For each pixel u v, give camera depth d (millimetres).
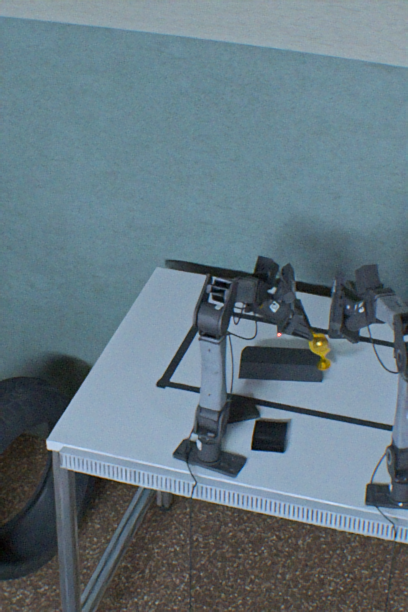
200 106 4082
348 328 3343
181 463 3346
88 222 4442
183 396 3593
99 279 4523
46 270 4600
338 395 3559
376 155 3903
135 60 4106
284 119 3981
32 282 4648
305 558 4303
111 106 4213
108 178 4335
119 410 3552
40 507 4476
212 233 4260
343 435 3407
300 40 3848
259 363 3618
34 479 4732
